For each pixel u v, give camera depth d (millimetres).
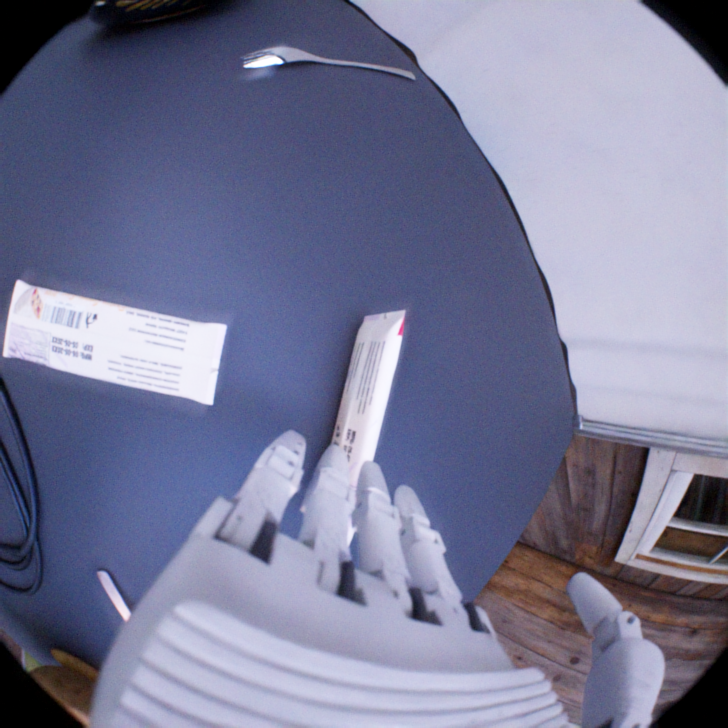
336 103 176
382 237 208
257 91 141
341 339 195
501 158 270
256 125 147
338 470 108
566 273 324
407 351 226
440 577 73
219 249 149
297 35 142
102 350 106
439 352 244
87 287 107
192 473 147
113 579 108
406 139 215
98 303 105
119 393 123
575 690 471
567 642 812
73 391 106
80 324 98
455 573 293
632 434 354
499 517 329
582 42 78
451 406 256
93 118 76
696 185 101
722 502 982
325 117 173
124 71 71
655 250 196
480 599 1417
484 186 276
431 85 232
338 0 149
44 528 80
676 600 461
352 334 200
